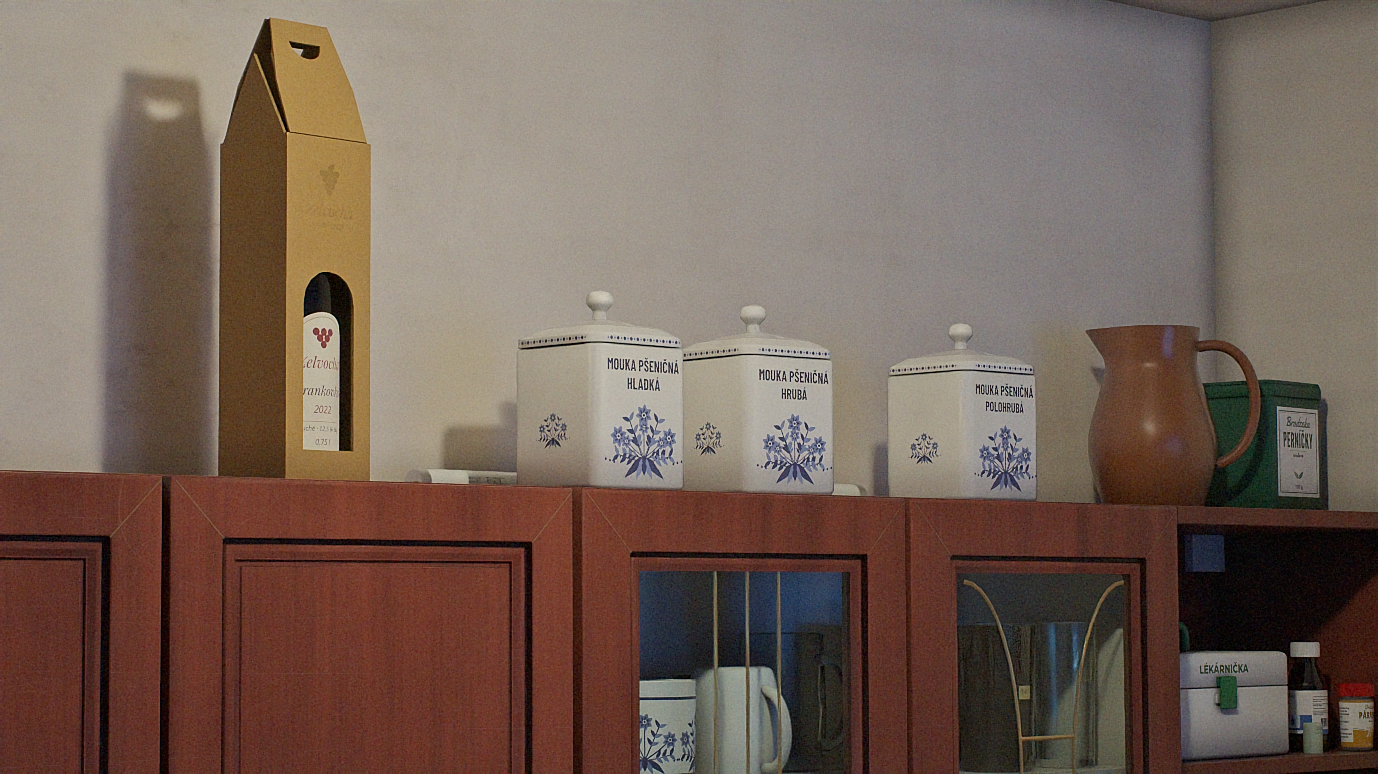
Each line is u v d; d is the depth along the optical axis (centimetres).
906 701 274.9
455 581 241.1
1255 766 314.8
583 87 294.9
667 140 302.1
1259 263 356.7
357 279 248.3
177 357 261.3
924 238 327.0
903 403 297.9
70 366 254.1
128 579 219.9
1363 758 327.9
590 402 259.5
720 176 306.8
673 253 301.7
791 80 314.5
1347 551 343.0
